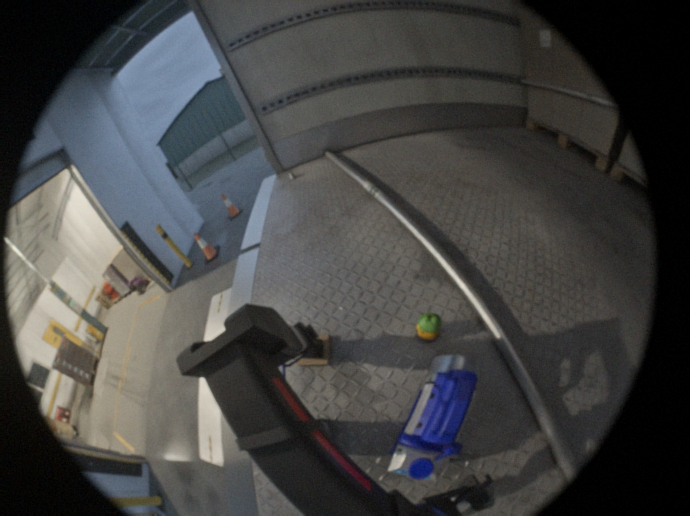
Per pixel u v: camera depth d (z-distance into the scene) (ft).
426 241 2.061
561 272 1.249
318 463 0.280
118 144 5.711
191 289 9.058
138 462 2.489
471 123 4.138
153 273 8.678
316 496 0.227
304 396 1.570
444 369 1.035
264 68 3.001
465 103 3.692
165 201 10.244
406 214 2.403
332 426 1.322
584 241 1.205
